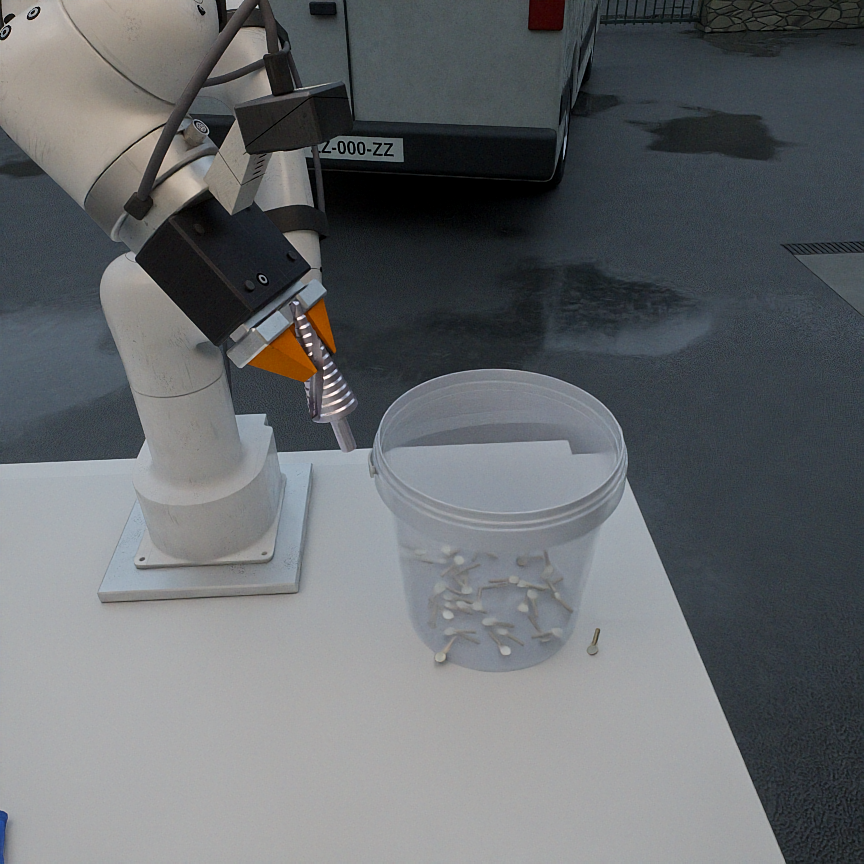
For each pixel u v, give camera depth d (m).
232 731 0.569
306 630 0.646
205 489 0.663
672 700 0.585
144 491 0.664
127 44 0.346
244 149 0.368
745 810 0.514
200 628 0.650
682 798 0.521
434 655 0.623
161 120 0.376
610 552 0.717
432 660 0.619
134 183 0.371
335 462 0.843
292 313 0.421
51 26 0.348
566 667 0.611
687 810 0.515
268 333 0.397
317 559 0.715
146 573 0.685
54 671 0.615
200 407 0.624
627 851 0.493
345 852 0.495
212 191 0.388
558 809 0.516
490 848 0.496
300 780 0.536
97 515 0.771
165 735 0.567
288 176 0.583
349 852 0.495
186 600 0.676
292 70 0.625
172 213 0.380
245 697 0.593
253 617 0.659
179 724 0.574
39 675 0.612
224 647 0.633
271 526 0.725
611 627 0.644
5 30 0.358
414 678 0.605
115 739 0.564
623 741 0.557
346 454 0.855
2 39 0.358
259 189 0.595
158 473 0.670
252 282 0.399
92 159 0.368
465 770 0.540
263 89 0.578
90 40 0.345
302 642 0.636
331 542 0.734
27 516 0.772
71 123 0.363
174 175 0.378
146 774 0.541
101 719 0.578
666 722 0.569
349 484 0.806
